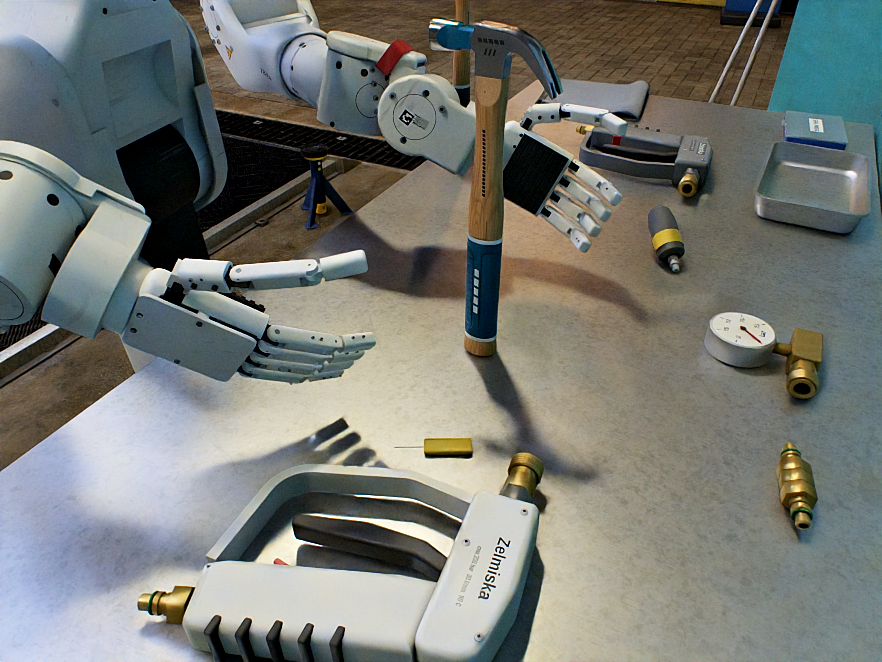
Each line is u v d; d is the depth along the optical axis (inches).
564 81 54.57
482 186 21.58
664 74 188.89
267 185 123.91
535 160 29.05
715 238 33.43
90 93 25.79
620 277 30.32
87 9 24.69
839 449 21.62
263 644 15.31
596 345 26.13
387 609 15.44
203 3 34.76
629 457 21.30
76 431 22.14
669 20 249.79
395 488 19.33
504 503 17.77
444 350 25.82
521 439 21.93
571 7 270.00
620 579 17.72
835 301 28.77
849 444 21.81
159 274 17.31
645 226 34.47
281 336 18.56
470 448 21.26
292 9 35.31
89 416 22.73
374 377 24.48
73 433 22.07
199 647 15.74
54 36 24.73
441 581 15.93
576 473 20.74
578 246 28.61
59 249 17.08
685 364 25.18
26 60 24.26
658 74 188.87
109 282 16.77
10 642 16.24
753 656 16.04
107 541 18.63
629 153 40.38
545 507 19.66
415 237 33.38
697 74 189.30
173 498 19.87
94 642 16.25
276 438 21.92
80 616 16.80
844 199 36.89
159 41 28.58
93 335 17.34
